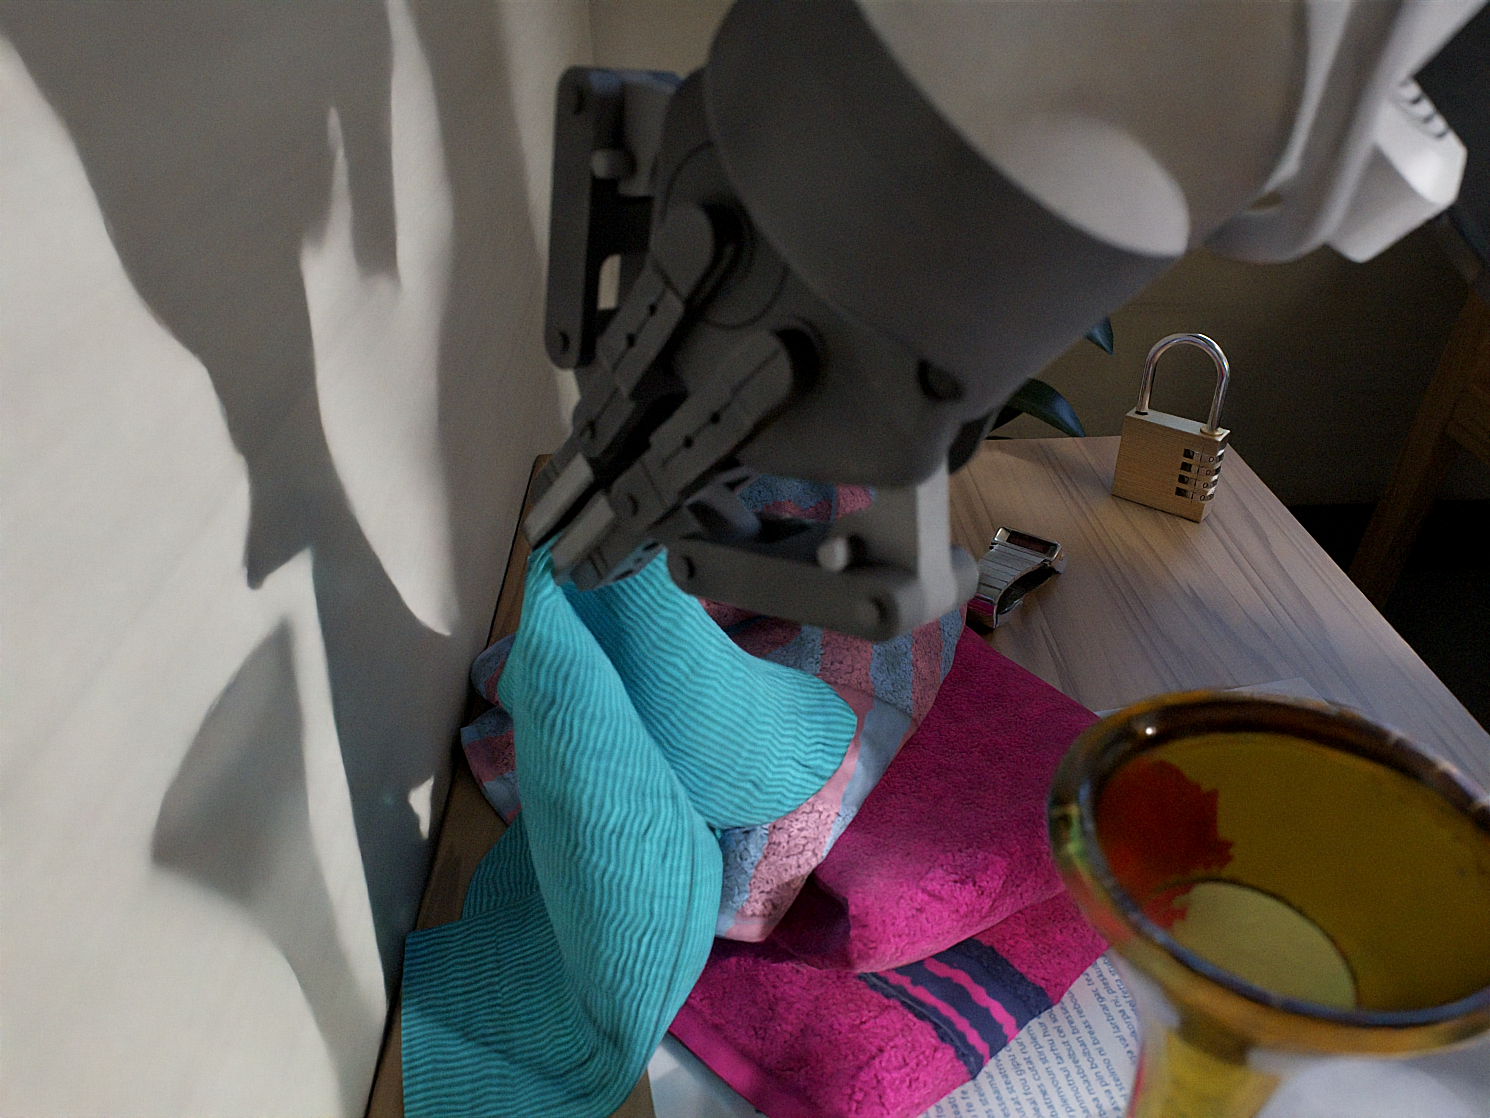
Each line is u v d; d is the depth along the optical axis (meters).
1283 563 0.550
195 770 0.224
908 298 0.152
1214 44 0.120
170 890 0.212
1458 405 1.153
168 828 0.212
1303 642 0.495
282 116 0.282
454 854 0.396
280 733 0.267
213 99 0.243
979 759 0.385
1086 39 0.122
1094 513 0.593
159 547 0.213
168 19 0.223
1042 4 0.122
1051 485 0.619
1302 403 1.355
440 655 0.423
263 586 0.261
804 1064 0.313
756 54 0.150
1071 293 0.152
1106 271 0.149
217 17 0.246
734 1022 0.329
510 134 0.615
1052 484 0.620
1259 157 0.135
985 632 0.504
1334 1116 0.311
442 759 0.420
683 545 0.223
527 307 0.653
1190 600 0.524
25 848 0.169
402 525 0.378
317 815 0.290
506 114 0.605
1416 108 0.179
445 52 0.465
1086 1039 0.332
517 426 0.606
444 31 0.465
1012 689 0.415
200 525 0.230
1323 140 0.124
